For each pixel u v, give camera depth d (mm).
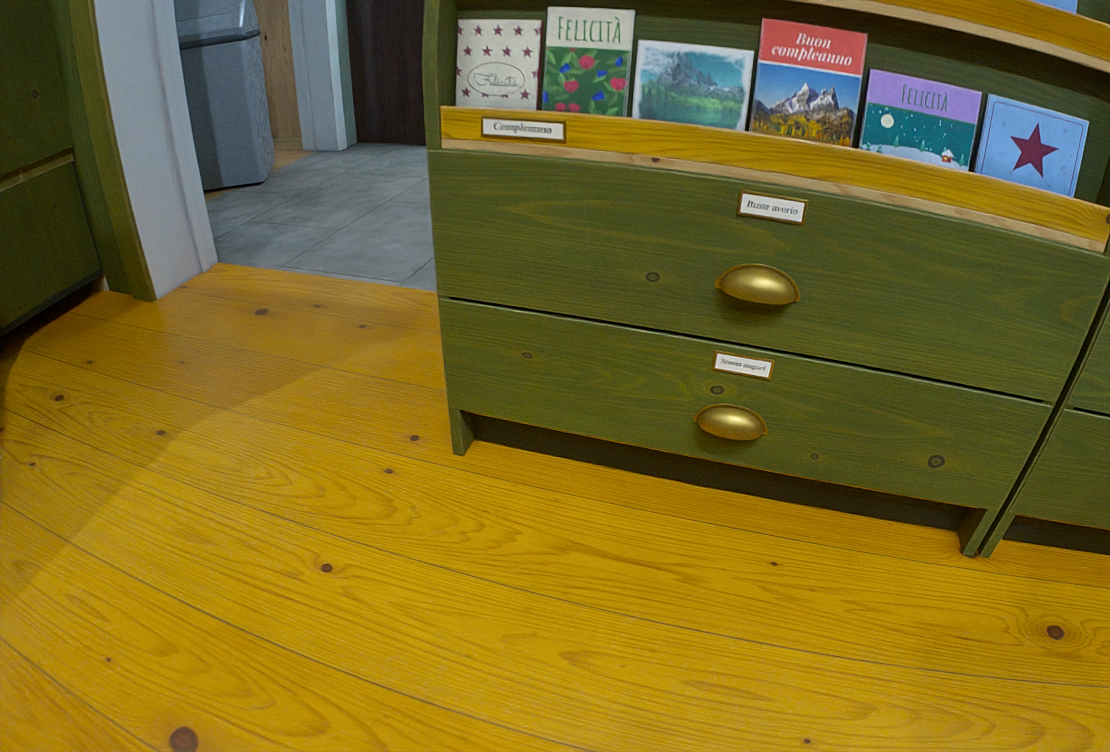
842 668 722
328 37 2525
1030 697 655
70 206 1370
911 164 622
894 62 616
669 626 783
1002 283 650
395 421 1124
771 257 723
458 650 744
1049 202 588
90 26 1098
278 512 922
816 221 684
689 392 857
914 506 912
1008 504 806
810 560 875
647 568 864
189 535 866
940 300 686
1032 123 589
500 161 752
